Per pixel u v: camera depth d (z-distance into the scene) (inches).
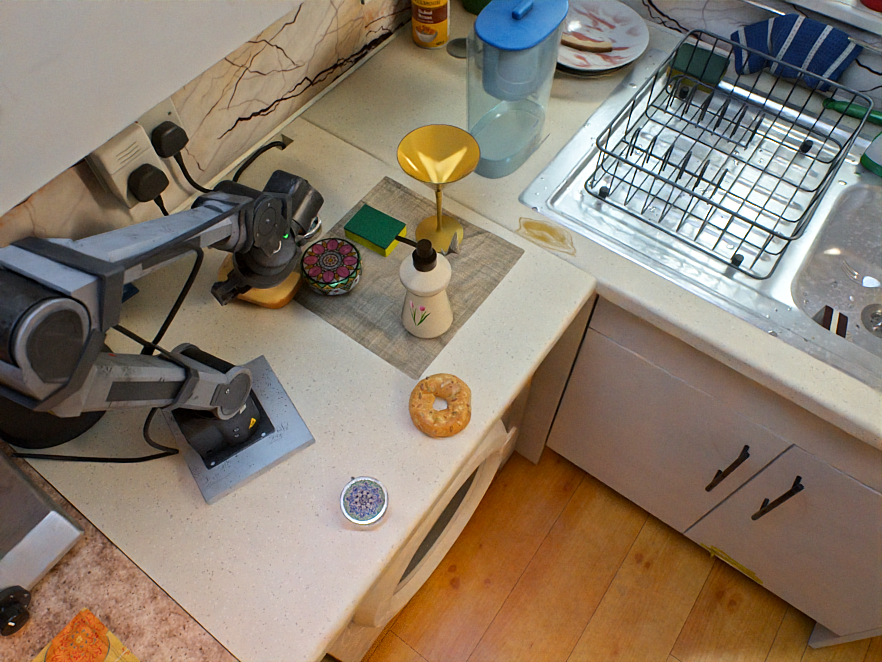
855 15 42.04
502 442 48.91
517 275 38.76
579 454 61.28
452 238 39.82
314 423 33.84
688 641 60.70
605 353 46.40
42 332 17.38
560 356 50.46
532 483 68.72
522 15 35.74
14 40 16.25
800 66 45.26
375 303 37.70
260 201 26.13
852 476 39.45
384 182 42.69
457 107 46.54
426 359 35.76
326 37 44.64
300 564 30.15
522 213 41.30
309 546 30.58
